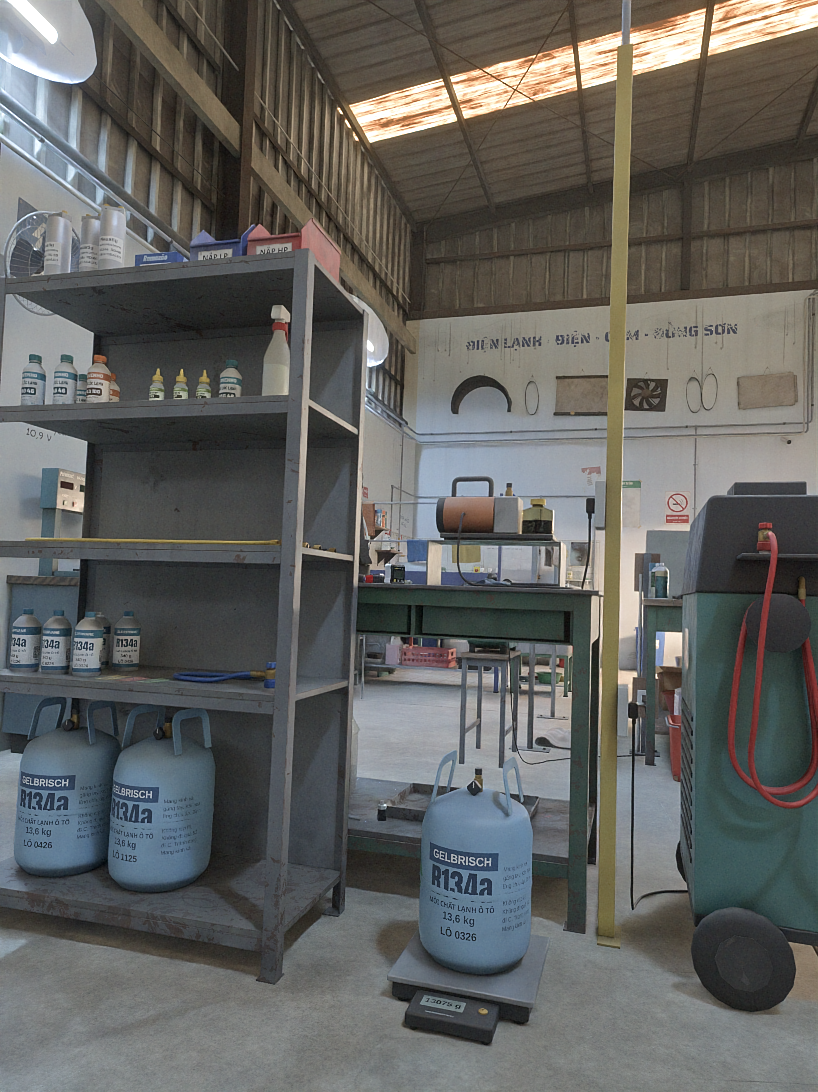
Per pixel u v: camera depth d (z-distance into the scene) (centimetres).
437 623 212.3
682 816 208.3
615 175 199.9
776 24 758.7
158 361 226.2
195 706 170.9
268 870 162.8
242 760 209.7
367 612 218.4
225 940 165.0
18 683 184.9
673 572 475.0
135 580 223.4
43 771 187.8
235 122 576.9
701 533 174.2
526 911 160.5
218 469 218.1
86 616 190.7
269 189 634.5
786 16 750.5
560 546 203.3
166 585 220.3
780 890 161.9
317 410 177.6
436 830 160.5
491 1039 141.3
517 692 413.3
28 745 193.9
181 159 551.3
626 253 197.8
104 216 197.5
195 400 176.4
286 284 187.0
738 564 167.8
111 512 227.4
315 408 176.3
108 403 183.2
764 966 155.9
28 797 188.5
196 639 216.4
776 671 164.8
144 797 179.5
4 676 186.3
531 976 157.6
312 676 205.6
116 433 213.0
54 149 394.7
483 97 833.0
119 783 182.5
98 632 190.1
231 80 596.6
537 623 204.5
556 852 196.8
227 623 213.9
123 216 199.7
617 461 194.8
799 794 162.0
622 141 200.0
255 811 207.6
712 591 169.1
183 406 177.1
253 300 198.1
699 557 170.8
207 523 217.9
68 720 196.9
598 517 192.2
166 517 221.9
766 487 172.4
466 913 155.1
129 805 180.2
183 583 218.8
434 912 158.8
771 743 164.1
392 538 956.9
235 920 167.9
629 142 199.5
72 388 196.2
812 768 158.0
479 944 154.5
